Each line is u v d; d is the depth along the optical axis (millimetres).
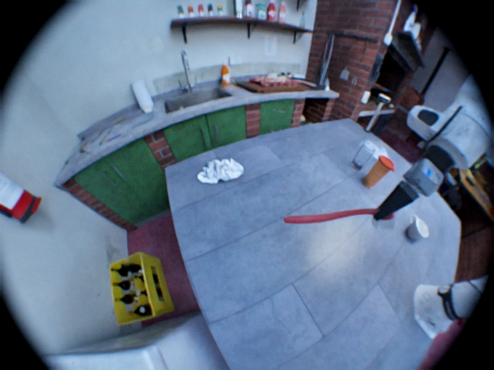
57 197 484
